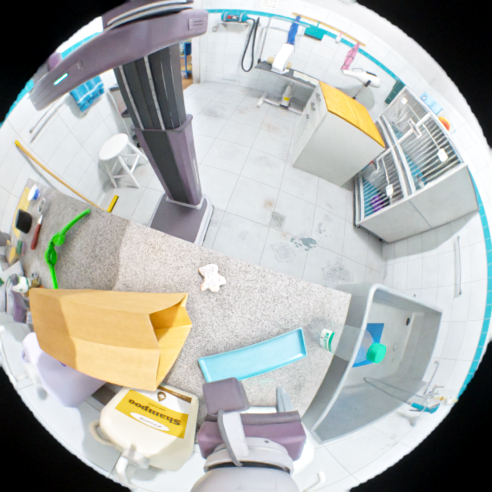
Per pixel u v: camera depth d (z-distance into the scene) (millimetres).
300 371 348
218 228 1334
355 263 1439
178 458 84
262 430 79
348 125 866
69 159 654
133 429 106
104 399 200
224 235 1328
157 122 418
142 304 217
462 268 385
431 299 675
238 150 1532
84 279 323
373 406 343
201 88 1776
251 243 1342
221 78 1791
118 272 346
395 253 1308
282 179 1517
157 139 499
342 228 1498
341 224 1507
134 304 207
